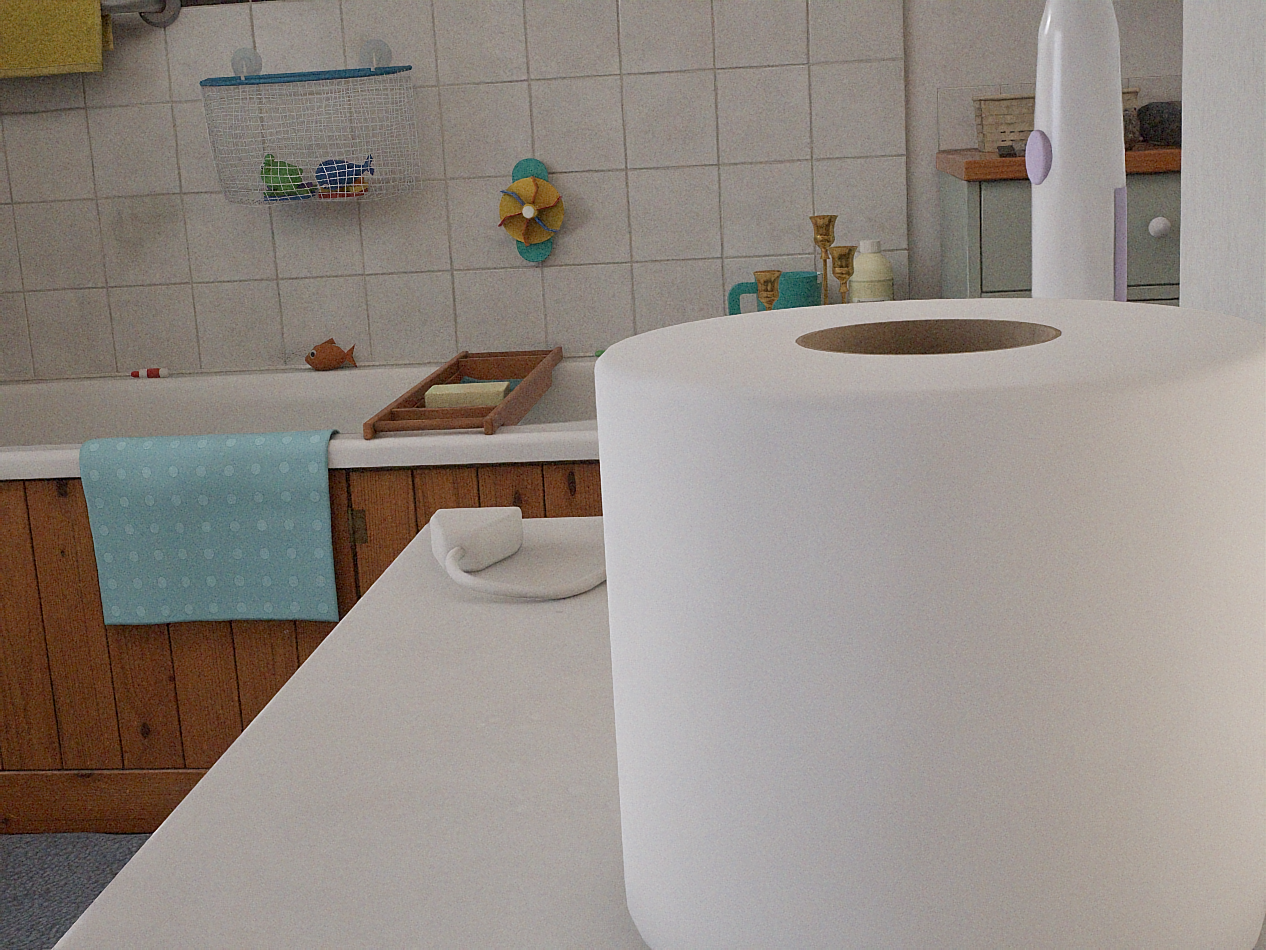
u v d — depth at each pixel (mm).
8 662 2284
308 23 2724
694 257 2745
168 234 2825
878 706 235
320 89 2746
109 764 2303
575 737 384
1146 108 2529
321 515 2177
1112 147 492
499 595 497
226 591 2214
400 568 541
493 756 375
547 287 2781
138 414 2831
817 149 2688
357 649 458
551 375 2694
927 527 228
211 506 2185
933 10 2634
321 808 351
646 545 257
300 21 2725
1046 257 503
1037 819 236
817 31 2648
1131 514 230
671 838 265
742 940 255
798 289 2618
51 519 2232
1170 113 2355
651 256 2752
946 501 227
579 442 2126
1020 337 288
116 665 2269
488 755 376
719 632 246
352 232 2793
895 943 243
